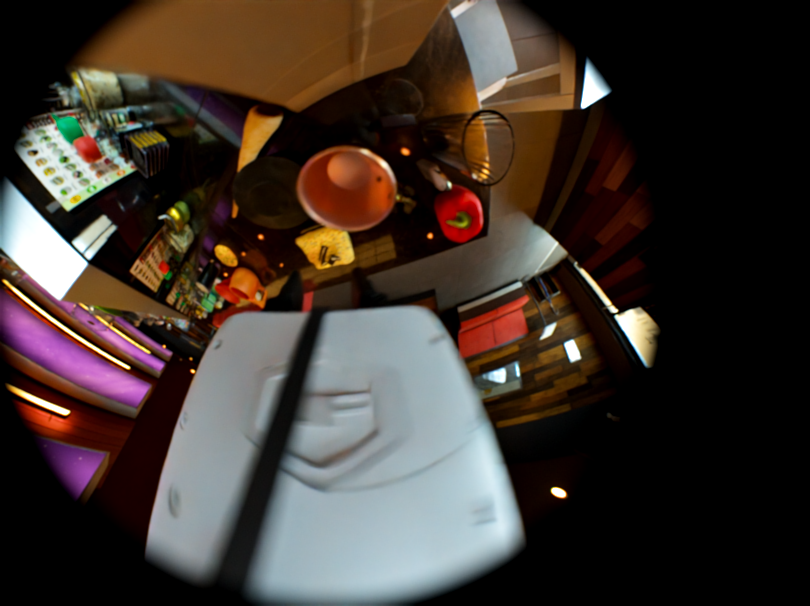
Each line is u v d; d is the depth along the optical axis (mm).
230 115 74
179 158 102
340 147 75
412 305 1590
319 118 99
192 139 83
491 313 1050
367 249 277
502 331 870
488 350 966
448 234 142
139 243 112
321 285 403
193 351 4193
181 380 1603
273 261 352
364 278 107
